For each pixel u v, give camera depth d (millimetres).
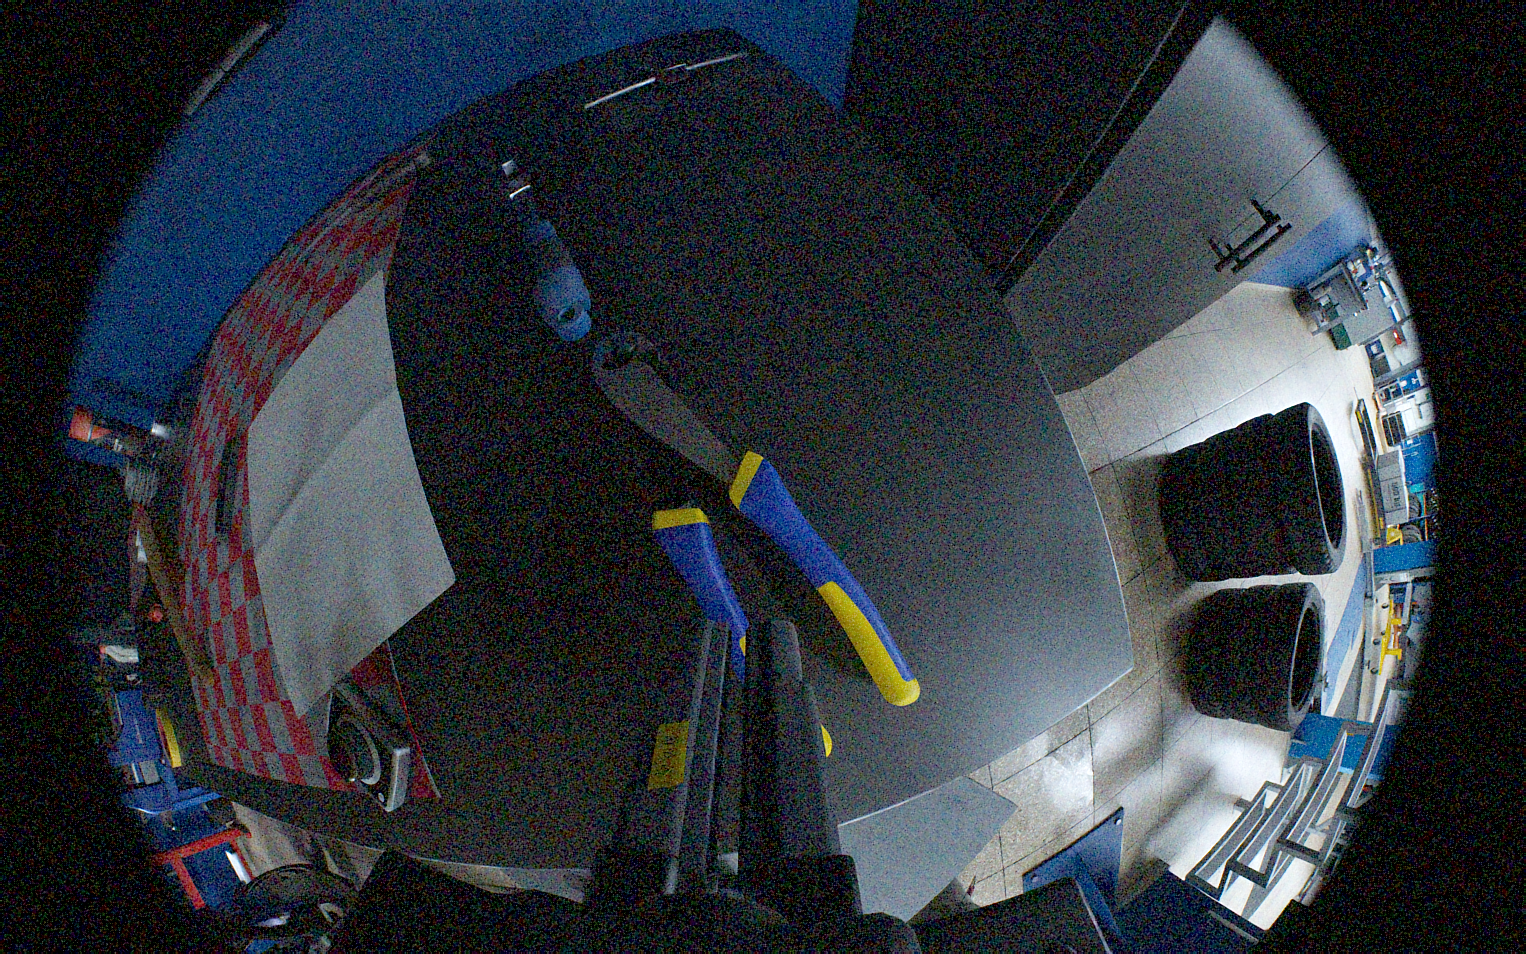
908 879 257
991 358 167
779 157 195
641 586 155
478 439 169
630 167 198
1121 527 958
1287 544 444
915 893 253
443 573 157
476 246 193
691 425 149
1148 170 144
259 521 168
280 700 146
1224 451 686
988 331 169
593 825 138
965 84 217
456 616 156
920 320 171
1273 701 434
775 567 155
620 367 159
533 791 141
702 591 134
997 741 139
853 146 196
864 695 145
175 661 152
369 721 130
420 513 163
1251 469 558
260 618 156
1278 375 1033
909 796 137
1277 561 491
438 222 203
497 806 140
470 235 196
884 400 164
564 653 152
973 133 256
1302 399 1000
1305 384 1018
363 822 135
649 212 188
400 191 218
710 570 135
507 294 183
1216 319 1093
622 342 158
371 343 183
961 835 262
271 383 190
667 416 149
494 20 162
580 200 194
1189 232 215
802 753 52
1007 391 164
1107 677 139
